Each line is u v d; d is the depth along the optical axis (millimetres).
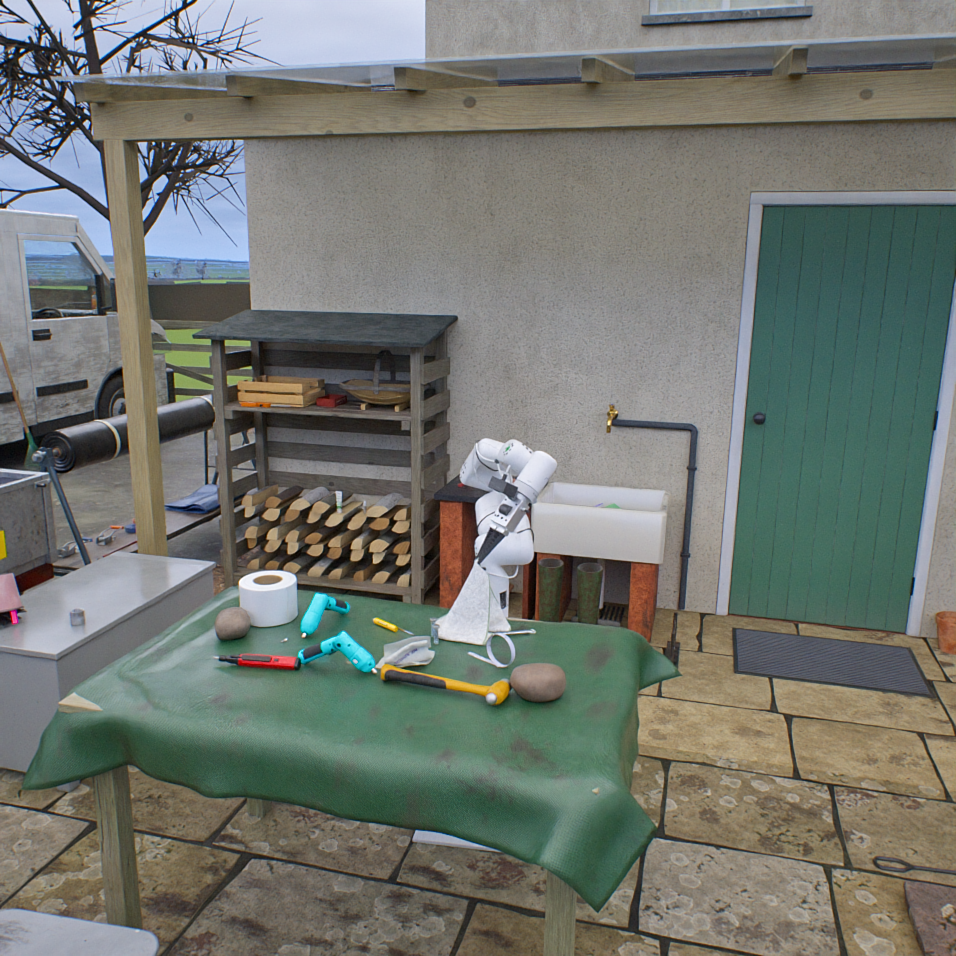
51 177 20691
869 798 2812
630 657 2139
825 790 2852
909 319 3813
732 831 2634
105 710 1856
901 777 2933
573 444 4327
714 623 4207
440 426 4329
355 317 4369
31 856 2475
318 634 2259
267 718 1809
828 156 3748
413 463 4099
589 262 4110
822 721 3294
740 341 4003
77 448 4054
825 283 3869
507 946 2171
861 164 3722
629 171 3973
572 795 1583
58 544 5261
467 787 1634
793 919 2278
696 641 3996
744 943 2193
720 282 3977
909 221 3728
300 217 4434
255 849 2518
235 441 8473
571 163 4031
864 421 3955
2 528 3362
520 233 4163
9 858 2466
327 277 4468
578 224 4084
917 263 3756
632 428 4233
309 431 4692
